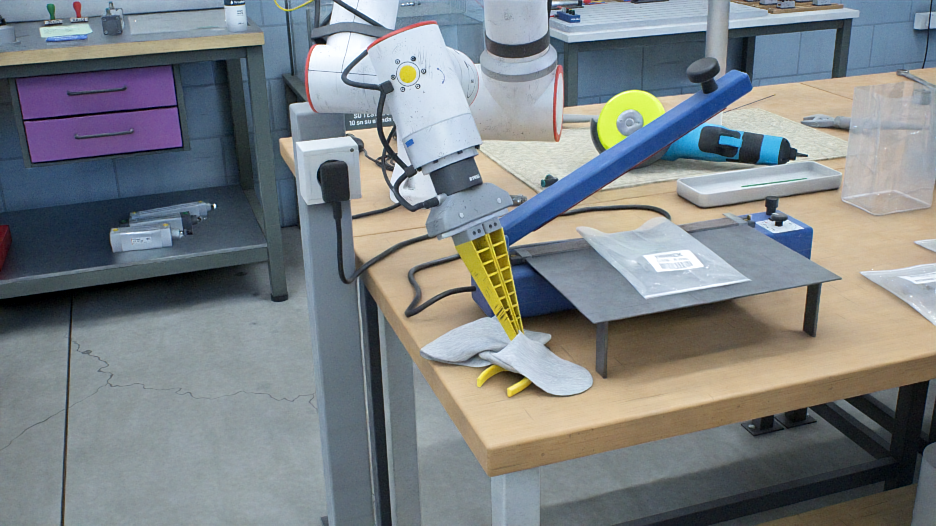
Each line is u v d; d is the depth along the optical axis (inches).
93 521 91.27
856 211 60.18
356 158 49.34
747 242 47.98
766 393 41.03
